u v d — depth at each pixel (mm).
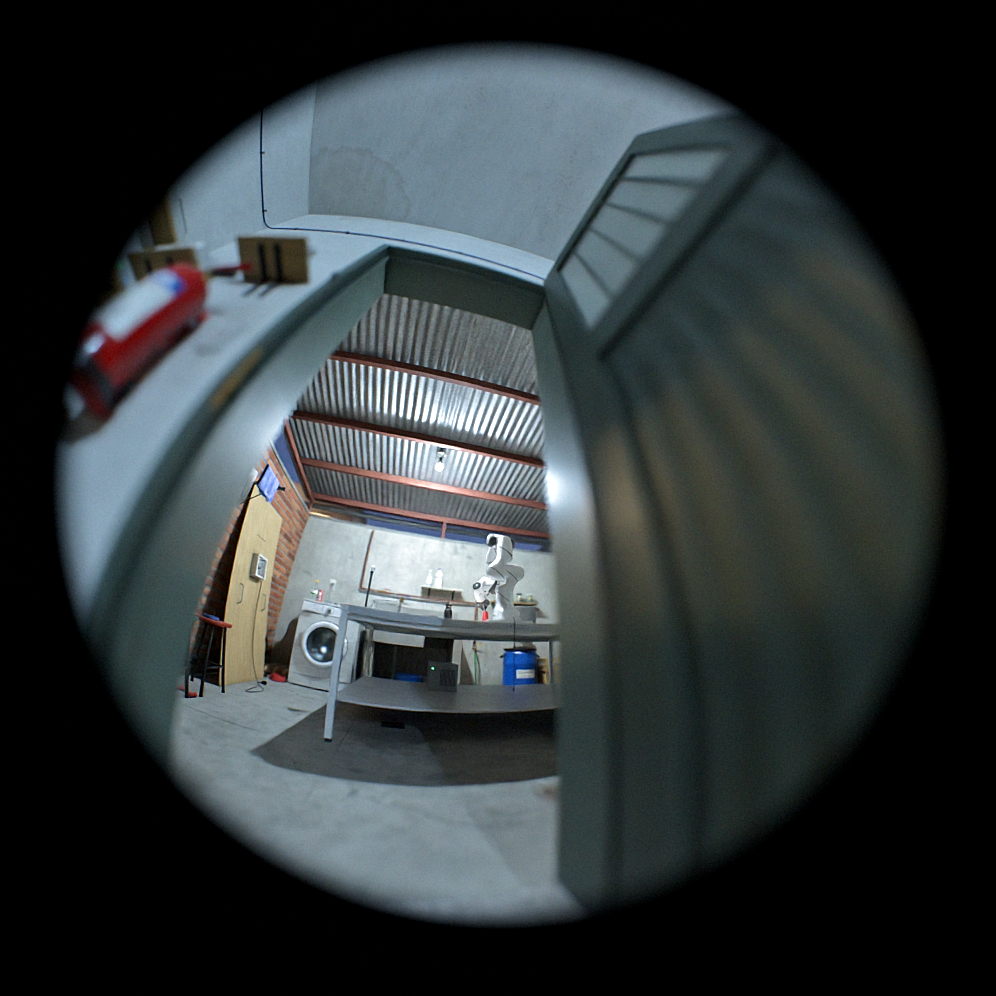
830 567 152
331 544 3200
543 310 1224
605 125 846
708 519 297
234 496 488
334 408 2437
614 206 639
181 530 328
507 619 1537
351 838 345
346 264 775
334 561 3108
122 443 254
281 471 2367
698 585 279
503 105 768
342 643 1213
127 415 275
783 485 212
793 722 130
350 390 2296
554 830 460
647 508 383
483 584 2170
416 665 2803
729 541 264
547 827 477
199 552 379
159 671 235
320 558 3061
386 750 986
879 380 122
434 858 333
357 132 782
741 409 271
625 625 353
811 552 172
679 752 205
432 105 733
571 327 754
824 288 167
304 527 3152
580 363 661
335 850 287
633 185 574
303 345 647
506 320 1330
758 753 144
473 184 1174
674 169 403
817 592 159
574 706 460
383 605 3032
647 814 190
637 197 549
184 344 394
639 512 391
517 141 958
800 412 206
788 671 157
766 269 236
